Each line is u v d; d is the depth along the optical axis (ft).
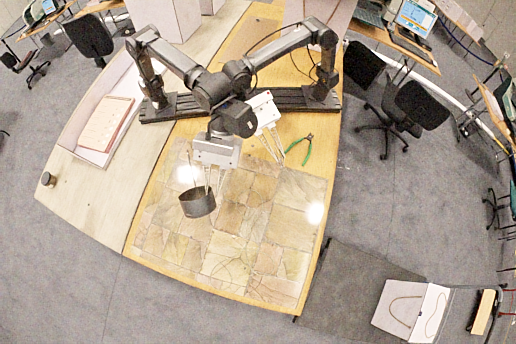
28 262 4.253
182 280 2.167
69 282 4.212
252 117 1.429
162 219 2.382
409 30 4.048
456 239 4.503
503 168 5.408
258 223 2.374
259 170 2.572
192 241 2.307
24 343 3.118
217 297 4.302
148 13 2.746
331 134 2.744
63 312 3.884
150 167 2.590
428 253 4.448
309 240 2.307
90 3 4.835
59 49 7.799
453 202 4.912
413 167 5.301
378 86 6.314
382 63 5.154
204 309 4.206
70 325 3.775
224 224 2.370
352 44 5.375
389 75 6.409
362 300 3.623
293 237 2.321
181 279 2.170
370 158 5.370
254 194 2.479
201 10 3.641
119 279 4.353
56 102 6.261
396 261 4.449
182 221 2.377
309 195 2.474
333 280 3.800
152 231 2.335
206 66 3.156
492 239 4.318
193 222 2.375
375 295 3.638
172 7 2.587
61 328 3.690
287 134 2.734
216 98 1.347
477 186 5.087
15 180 5.168
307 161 2.614
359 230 4.750
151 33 1.354
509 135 3.256
